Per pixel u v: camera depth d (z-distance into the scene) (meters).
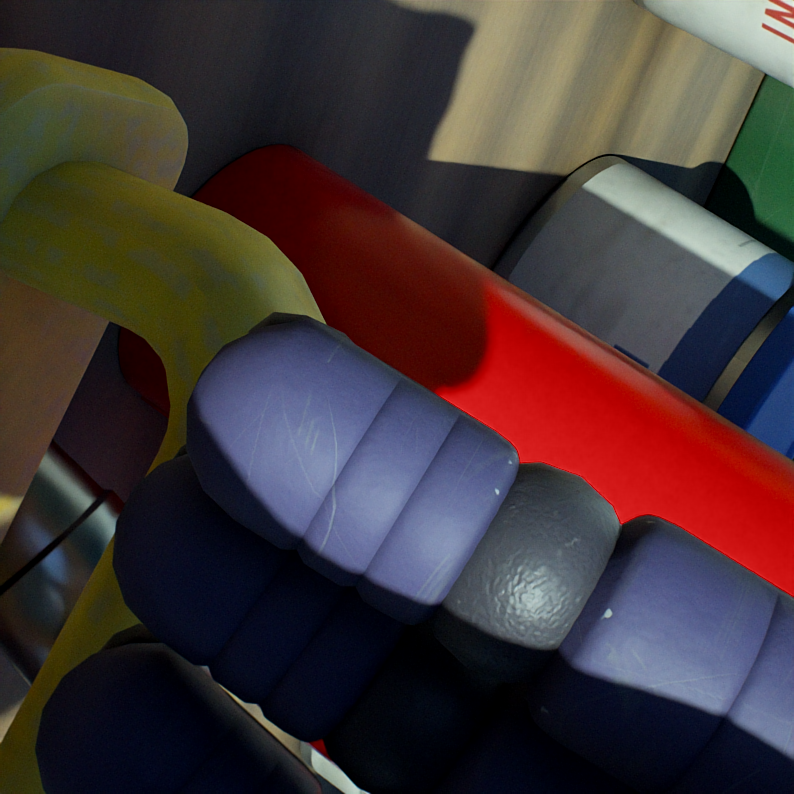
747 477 0.302
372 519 0.118
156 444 0.376
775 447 0.520
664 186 0.514
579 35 0.455
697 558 0.120
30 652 0.284
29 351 0.245
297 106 0.351
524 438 0.305
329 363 0.121
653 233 0.489
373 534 0.119
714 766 0.116
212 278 0.215
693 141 0.586
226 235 0.221
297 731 0.134
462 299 0.323
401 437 0.120
